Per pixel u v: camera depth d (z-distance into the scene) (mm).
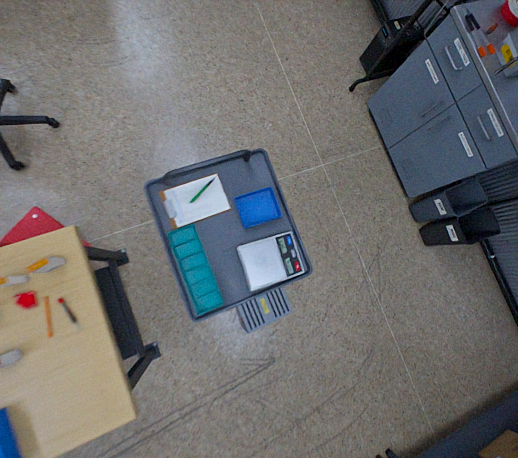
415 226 2194
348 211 2110
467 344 2117
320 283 1983
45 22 1918
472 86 1449
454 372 2062
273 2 2280
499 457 1736
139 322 1734
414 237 2177
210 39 2125
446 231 1934
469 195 1987
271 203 1102
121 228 1800
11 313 976
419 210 2102
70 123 1844
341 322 1967
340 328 1959
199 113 2017
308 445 1801
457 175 1692
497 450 1781
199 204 1049
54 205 1750
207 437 1703
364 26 2410
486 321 2177
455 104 1561
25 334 973
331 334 1940
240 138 2044
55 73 1877
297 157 2103
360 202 2140
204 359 1769
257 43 2193
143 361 1451
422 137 1829
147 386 1688
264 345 1848
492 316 2194
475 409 2047
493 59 1388
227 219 1063
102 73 1935
